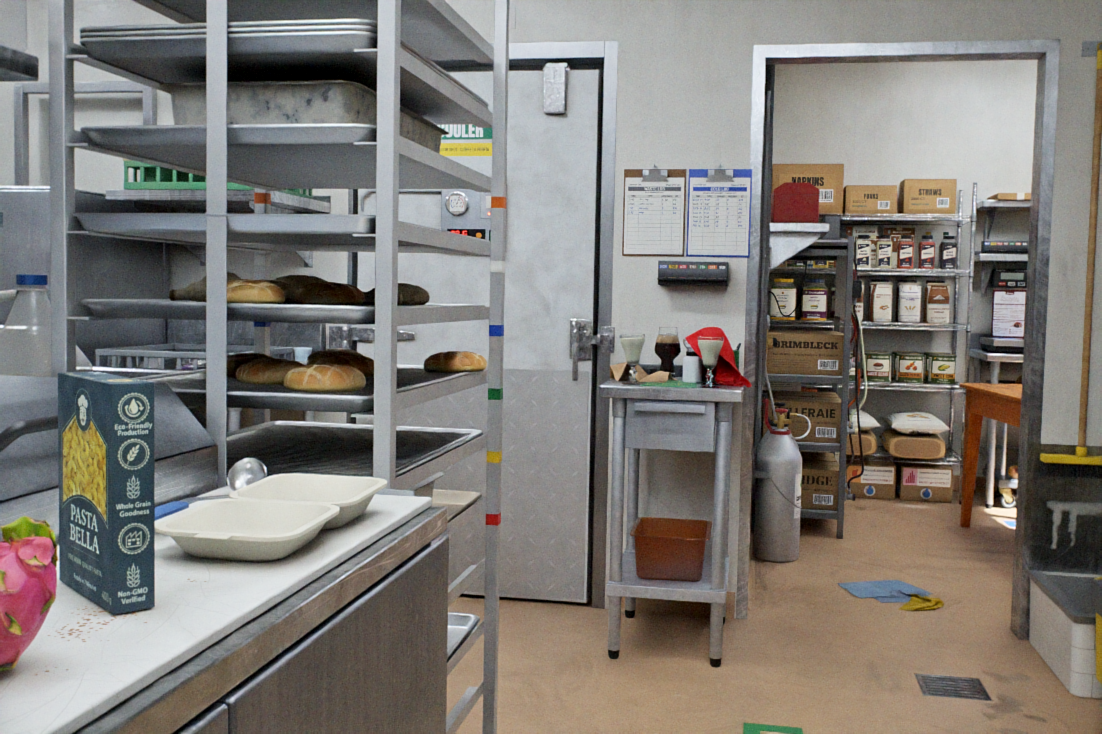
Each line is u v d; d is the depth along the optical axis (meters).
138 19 4.277
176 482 1.384
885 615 4.059
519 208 4.041
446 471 4.150
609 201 3.978
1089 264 3.635
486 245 2.069
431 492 2.072
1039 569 3.775
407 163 1.676
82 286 3.729
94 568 0.911
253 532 1.172
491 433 2.119
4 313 3.672
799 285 6.891
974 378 6.653
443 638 1.420
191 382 1.689
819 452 6.139
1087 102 3.663
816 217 4.697
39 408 1.220
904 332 6.790
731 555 3.971
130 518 0.886
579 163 3.990
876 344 6.825
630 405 3.430
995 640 3.785
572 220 4.007
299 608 0.969
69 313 1.565
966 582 4.565
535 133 4.014
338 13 1.760
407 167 1.756
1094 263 3.633
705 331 3.551
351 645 1.089
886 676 3.398
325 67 1.585
